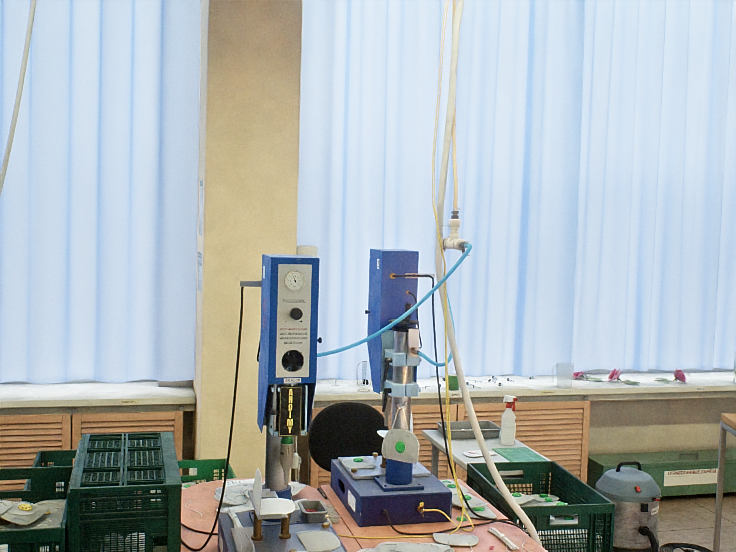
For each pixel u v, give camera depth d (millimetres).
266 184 4788
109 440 2917
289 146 4805
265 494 2735
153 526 2446
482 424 4718
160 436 2969
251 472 4876
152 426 5012
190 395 5087
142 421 4995
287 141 4800
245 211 4769
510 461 4121
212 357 4779
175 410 5077
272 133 4777
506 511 3400
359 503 3139
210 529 3067
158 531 2450
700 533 5334
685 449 6261
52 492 2916
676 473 5925
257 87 4740
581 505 3360
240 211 4763
